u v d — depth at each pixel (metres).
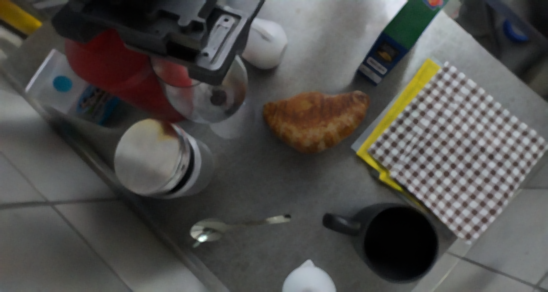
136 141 0.371
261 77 0.487
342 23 0.496
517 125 0.471
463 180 0.457
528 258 0.549
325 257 0.459
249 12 0.217
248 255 0.459
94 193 0.395
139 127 0.375
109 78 0.293
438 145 0.462
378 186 0.469
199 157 0.387
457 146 0.462
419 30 0.358
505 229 0.654
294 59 0.490
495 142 0.463
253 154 0.474
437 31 0.494
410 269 0.366
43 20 0.952
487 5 0.935
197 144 0.402
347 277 0.456
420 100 0.474
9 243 0.232
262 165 0.473
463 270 0.662
